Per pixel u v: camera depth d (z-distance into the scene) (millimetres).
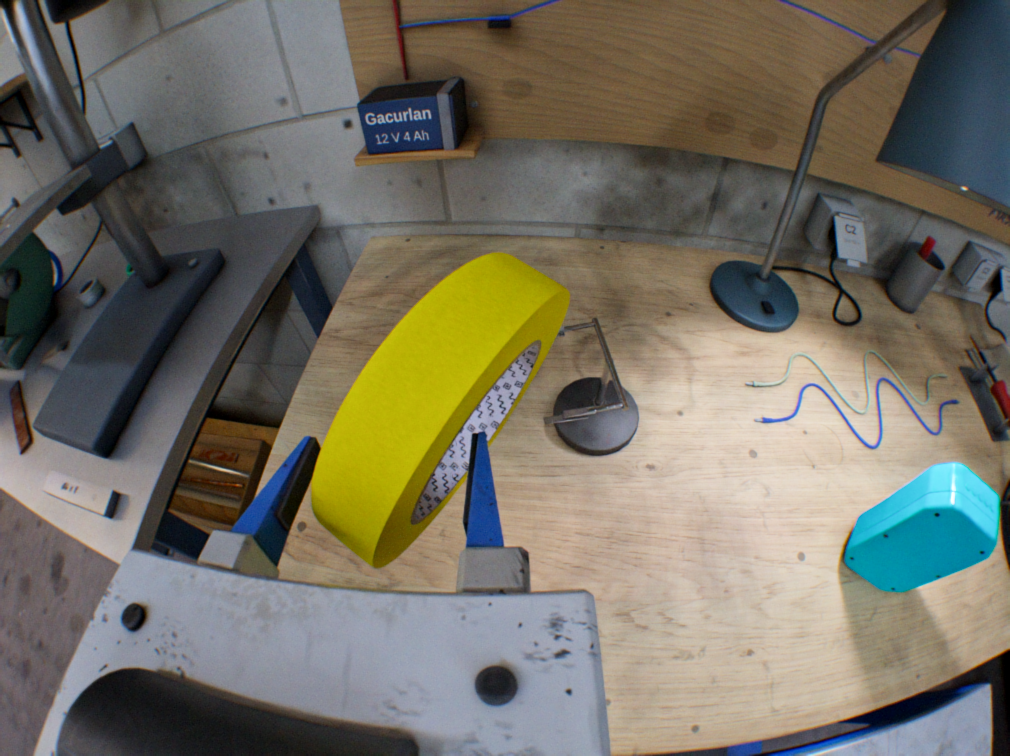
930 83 134
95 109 416
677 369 471
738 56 353
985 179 119
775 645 283
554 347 498
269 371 1033
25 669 666
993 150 110
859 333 497
